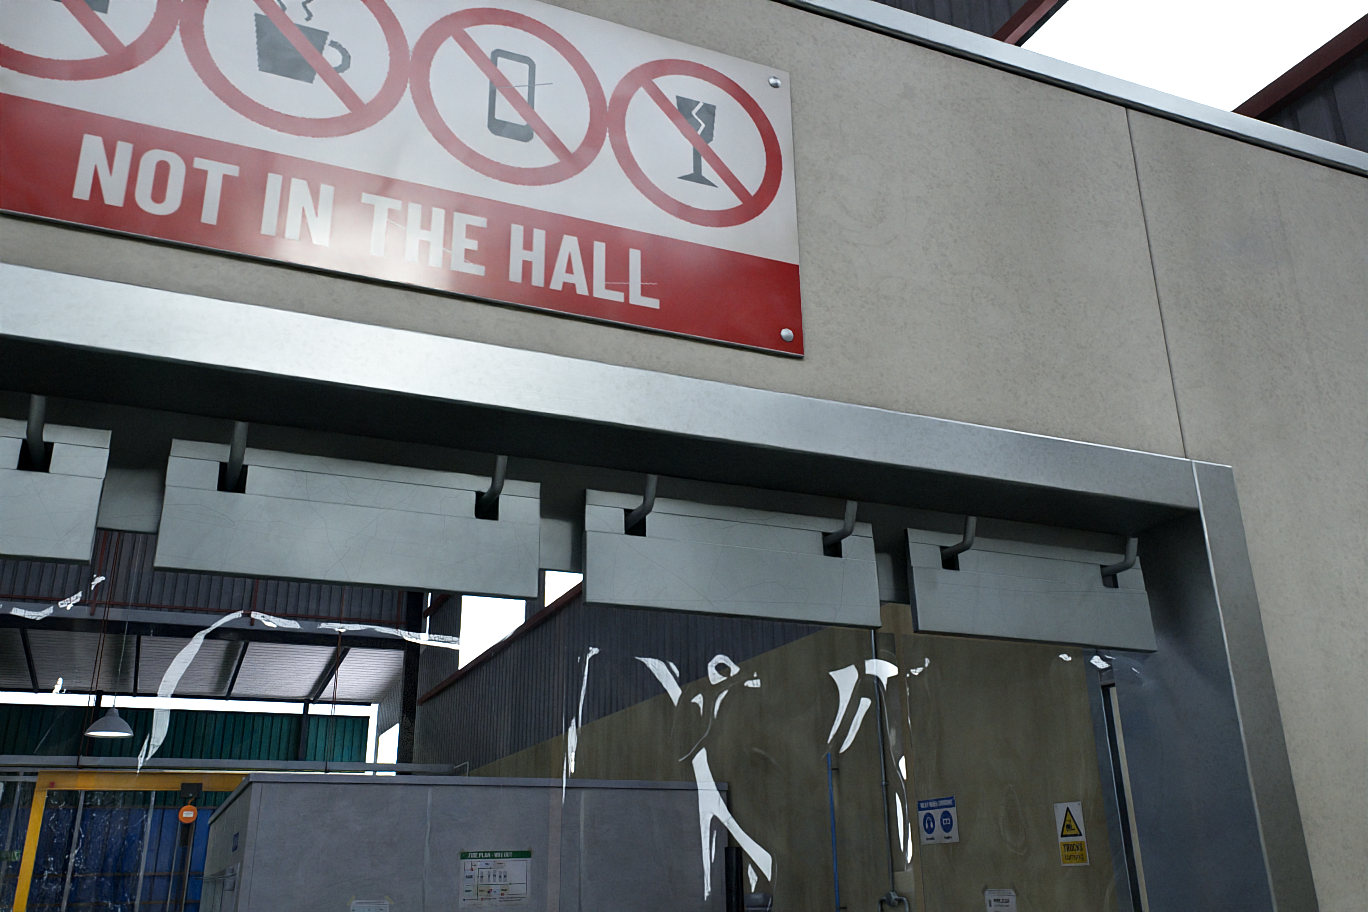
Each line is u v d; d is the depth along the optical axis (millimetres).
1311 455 799
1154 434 746
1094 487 701
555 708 11578
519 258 599
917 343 692
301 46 589
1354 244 898
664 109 669
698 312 632
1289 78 4291
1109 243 788
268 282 545
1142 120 846
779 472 653
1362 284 885
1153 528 764
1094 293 767
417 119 602
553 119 636
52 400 539
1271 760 685
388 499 565
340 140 580
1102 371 746
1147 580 763
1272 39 4503
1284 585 747
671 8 701
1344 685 739
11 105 522
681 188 655
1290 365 821
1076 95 825
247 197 551
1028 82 809
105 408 547
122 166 532
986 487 683
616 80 662
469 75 624
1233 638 705
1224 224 844
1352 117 4148
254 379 527
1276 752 688
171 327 514
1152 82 5057
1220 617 707
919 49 776
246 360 522
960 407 689
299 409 560
